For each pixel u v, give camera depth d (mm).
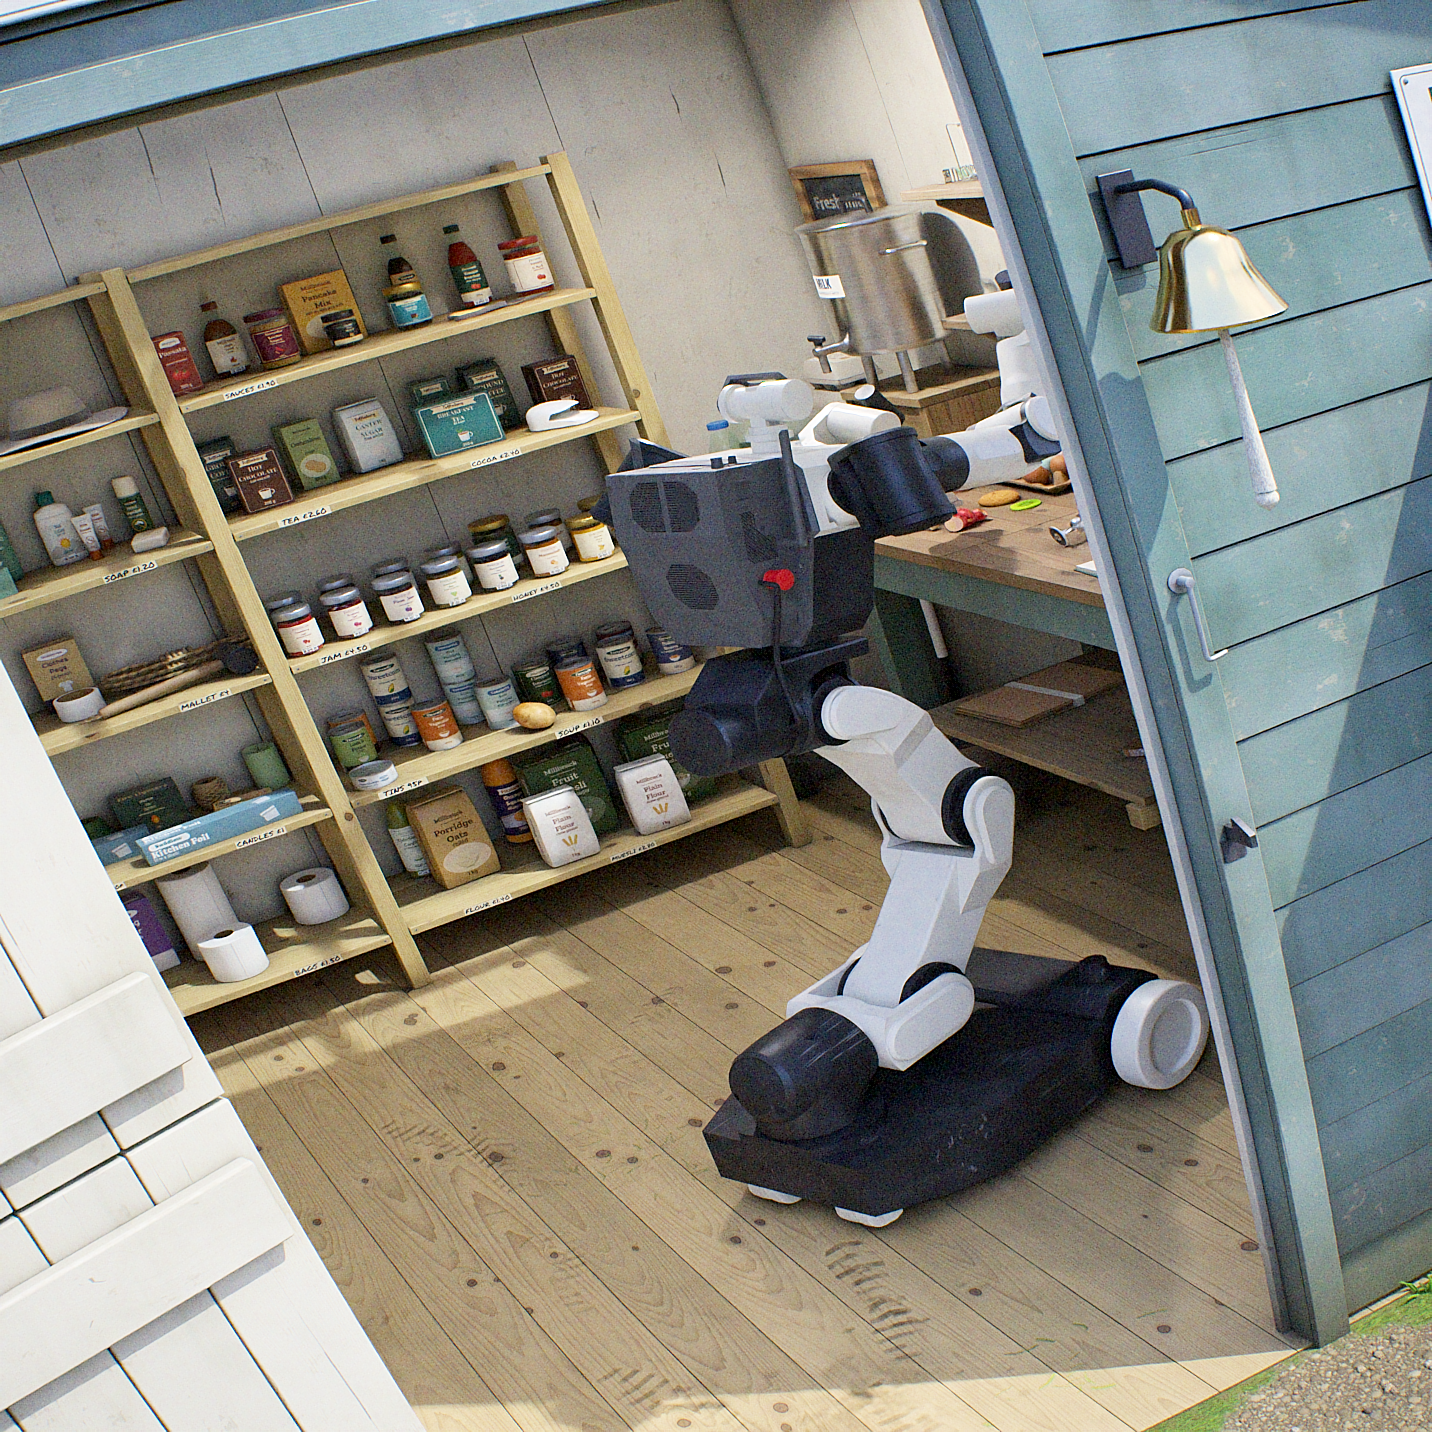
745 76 4223
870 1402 2546
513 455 3918
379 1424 1845
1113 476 1957
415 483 3858
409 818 4231
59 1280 1580
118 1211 1641
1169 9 1843
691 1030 3706
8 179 3691
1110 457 1946
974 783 3041
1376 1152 2381
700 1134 3335
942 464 2640
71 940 1598
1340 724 2163
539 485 4306
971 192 3397
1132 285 1911
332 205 3962
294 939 4183
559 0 1598
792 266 4392
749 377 2799
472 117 4020
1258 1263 2635
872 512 2668
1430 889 2289
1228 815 2109
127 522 3981
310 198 3940
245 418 4018
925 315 3832
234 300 3940
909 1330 2683
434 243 4068
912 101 3756
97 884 1611
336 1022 4078
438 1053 3843
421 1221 3252
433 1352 2874
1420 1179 2433
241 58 1512
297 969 4031
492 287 4143
